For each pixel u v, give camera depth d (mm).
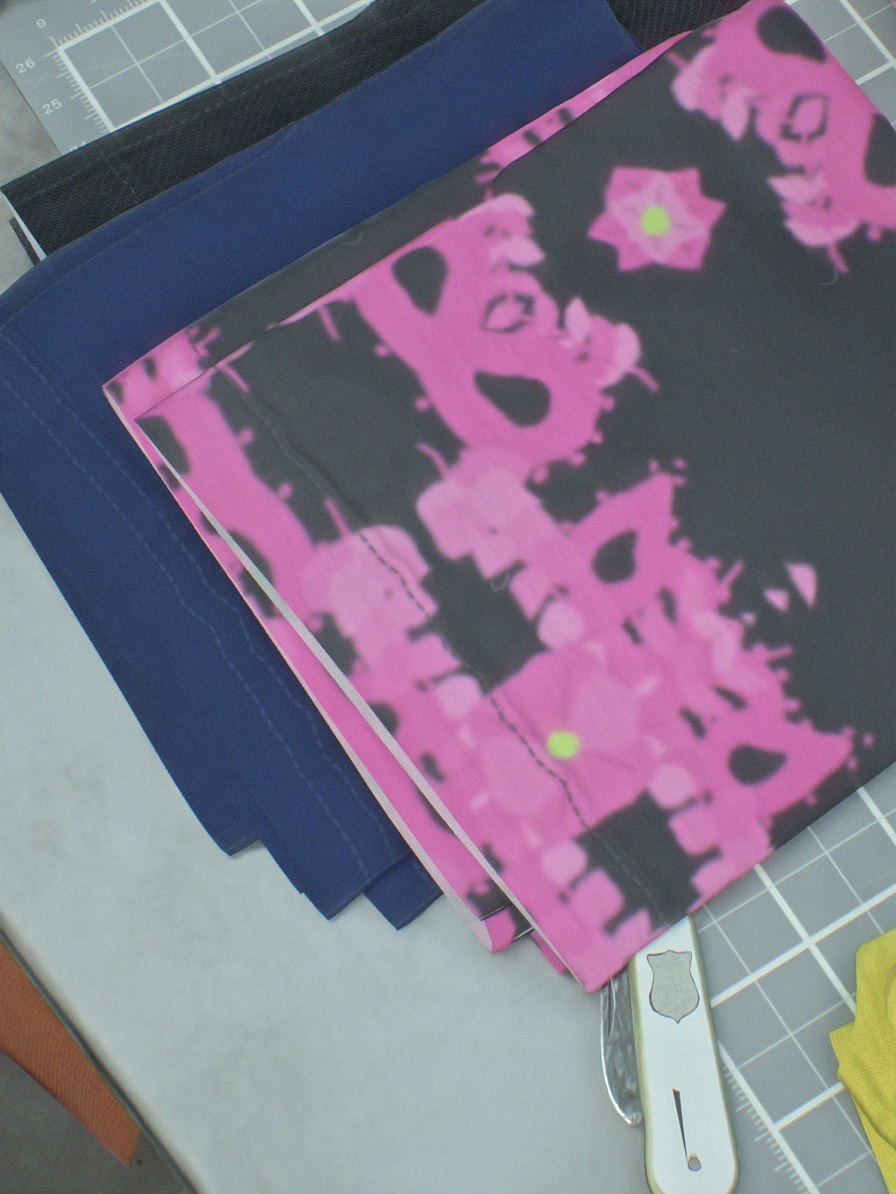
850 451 559
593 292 573
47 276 589
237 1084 535
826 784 545
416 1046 538
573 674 544
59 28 637
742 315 570
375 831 546
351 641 543
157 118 612
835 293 572
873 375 564
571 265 576
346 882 546
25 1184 1399
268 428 560
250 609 557
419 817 540
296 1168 528
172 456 559
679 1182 516
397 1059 537
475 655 543
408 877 548
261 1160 529
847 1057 524
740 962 540
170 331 580
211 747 556
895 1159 521
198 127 610
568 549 550
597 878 535
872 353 566
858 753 548
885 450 559
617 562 550
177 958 546
